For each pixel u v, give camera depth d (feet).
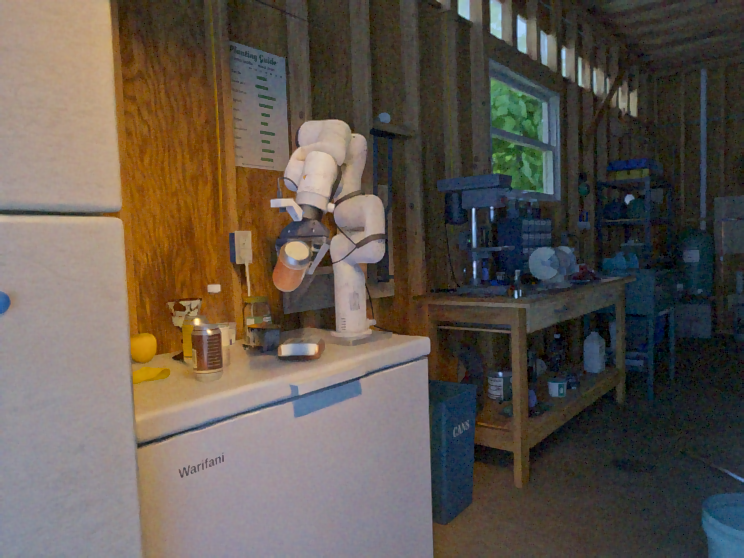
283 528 4.415
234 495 4.043
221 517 3.958
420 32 10.365
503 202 9.513
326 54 8.434
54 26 2.729
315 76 8.259
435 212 10.841
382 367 5.369
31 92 2.654
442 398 8.691
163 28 6.365
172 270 6.491
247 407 4.112
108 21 2.937
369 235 5.611
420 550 5.930
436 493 7.799
